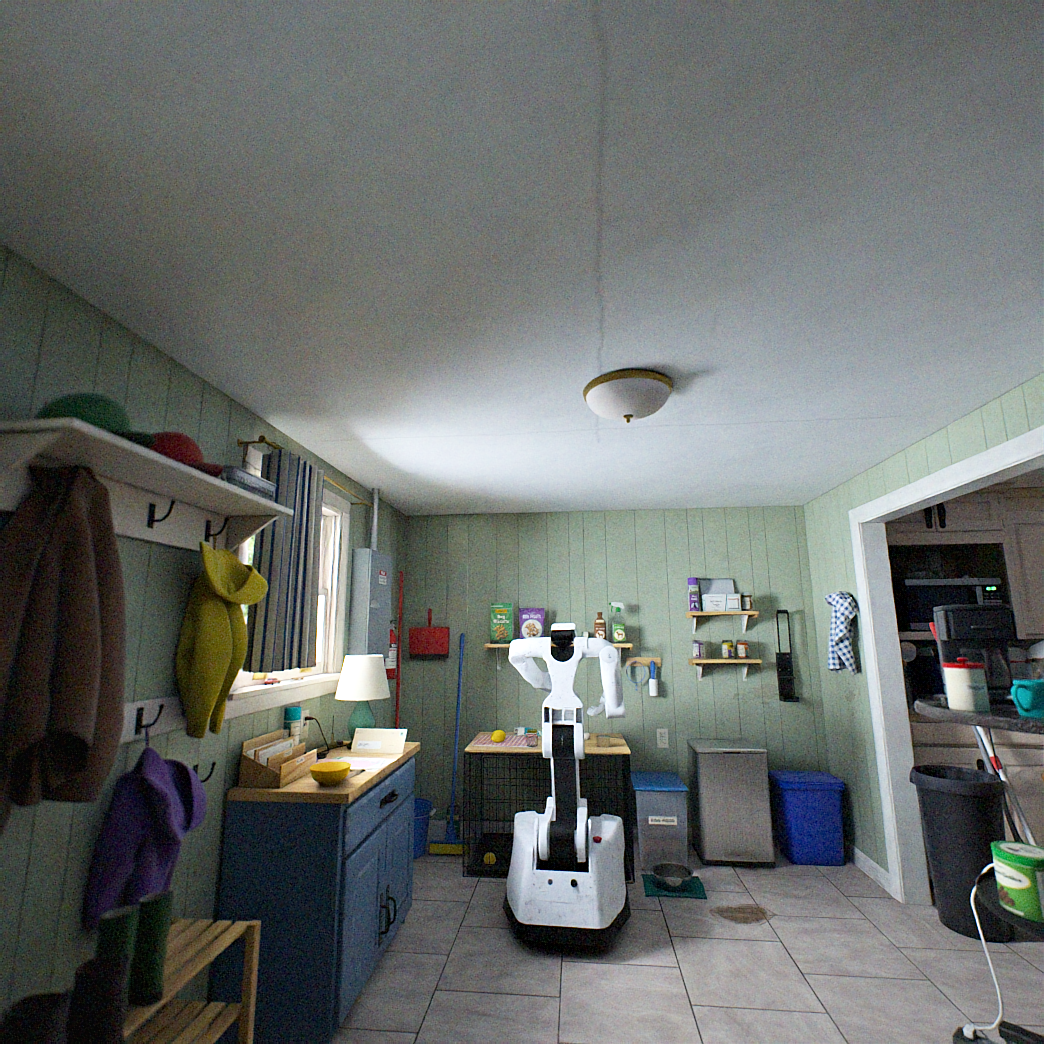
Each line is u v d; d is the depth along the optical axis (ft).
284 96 2.913
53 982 4.251
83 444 3.959
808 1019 6.332
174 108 2.976
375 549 10.662
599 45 2.667
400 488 10.916
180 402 5.779
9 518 4.002
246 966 5.121
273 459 6.833
